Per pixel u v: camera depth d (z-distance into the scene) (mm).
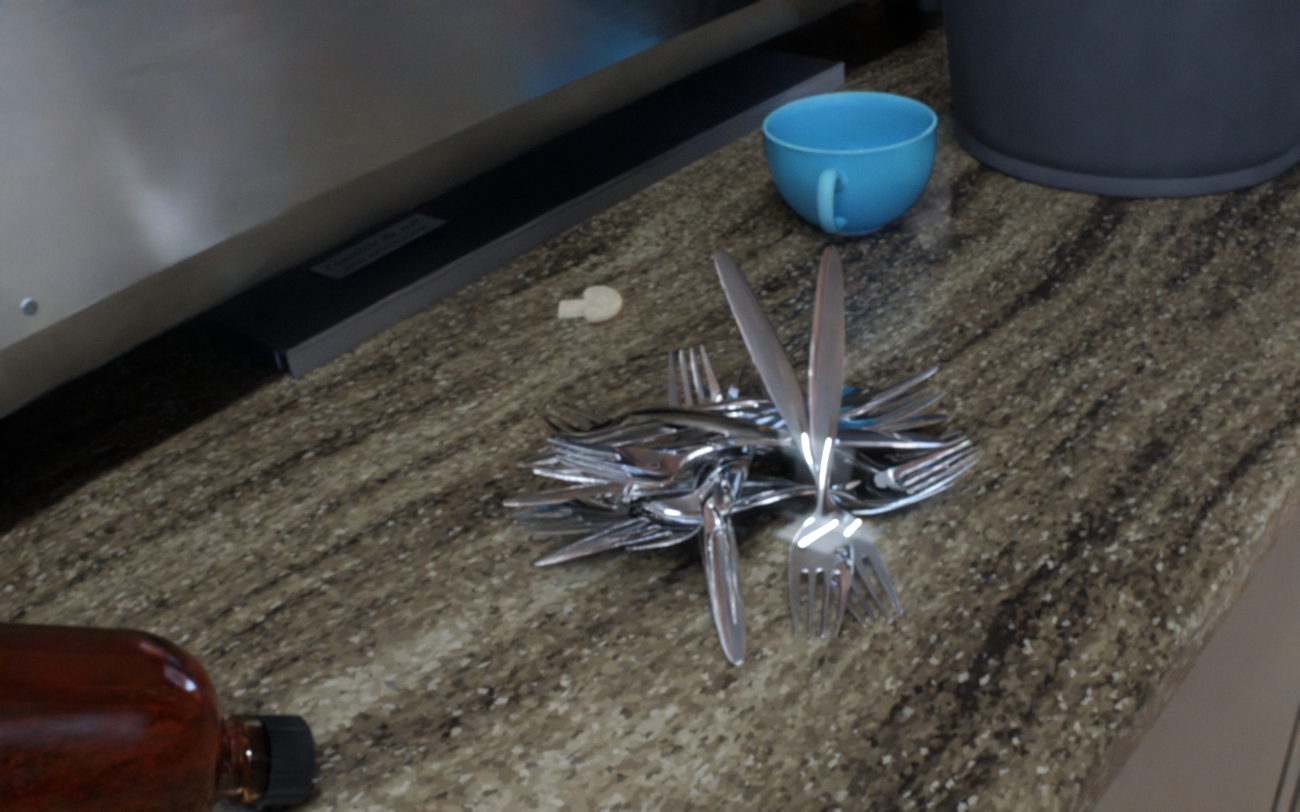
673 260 814
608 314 752
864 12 1226
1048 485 585
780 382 573
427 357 742
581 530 539
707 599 545
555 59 748
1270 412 613
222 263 640
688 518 557
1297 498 585
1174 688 503
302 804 469
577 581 563
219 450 681
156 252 593
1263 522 547
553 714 497
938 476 575
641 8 788
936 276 763
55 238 553
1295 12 765
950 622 517
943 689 487
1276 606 750
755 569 558
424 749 488
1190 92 779
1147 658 487
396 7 655
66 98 538
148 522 631
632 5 781
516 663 523
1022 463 601
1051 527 560
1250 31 759
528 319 768
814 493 574
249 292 797
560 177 897
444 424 680
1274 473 573
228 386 738
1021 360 676
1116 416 625
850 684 495
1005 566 542
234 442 686
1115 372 657
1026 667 491
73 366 615
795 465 618
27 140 530
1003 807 436
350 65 645
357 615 557
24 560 614
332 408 705
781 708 488
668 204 886
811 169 772
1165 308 706
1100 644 497
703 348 653
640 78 842
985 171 884
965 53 864
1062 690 479
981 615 519
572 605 550
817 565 539
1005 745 460
